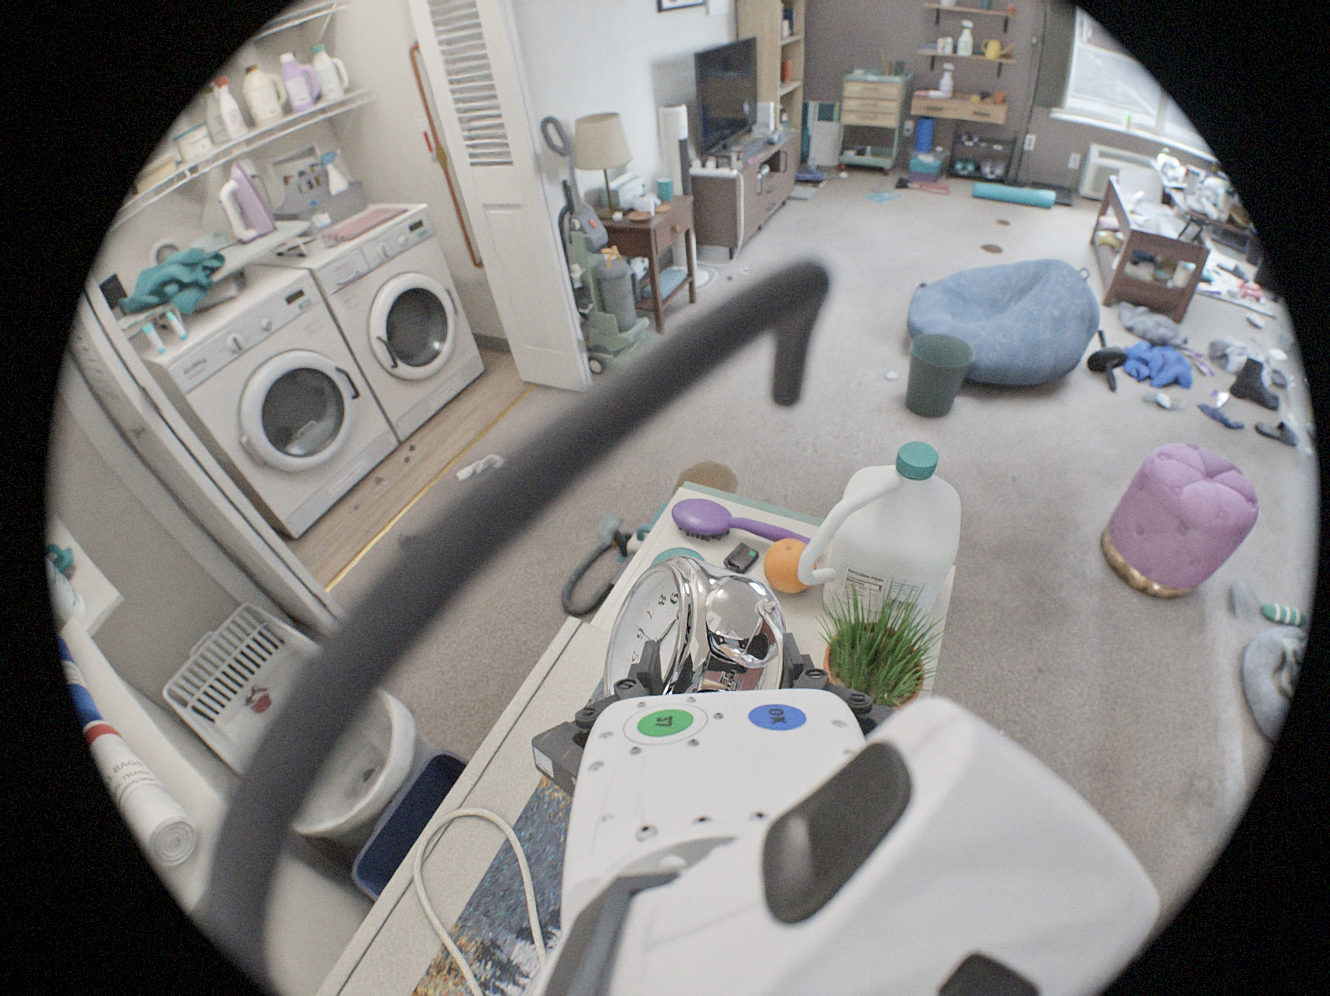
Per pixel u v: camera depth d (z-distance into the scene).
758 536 0.877
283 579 1.451
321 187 2.143
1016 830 0.073
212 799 0.489
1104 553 1.739
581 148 2.329
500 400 2.635
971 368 2.270
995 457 2.108
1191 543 1.420
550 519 2.073
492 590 1.868
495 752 0.577
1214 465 1.465
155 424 1.057
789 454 2.211
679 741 0.182
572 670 0.634
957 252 3.391
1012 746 0.083
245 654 1.671
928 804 0.073
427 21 1.604
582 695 0.612
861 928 0.070
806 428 2.312
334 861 1.228
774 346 0.062
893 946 0.070
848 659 0.614
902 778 0.079
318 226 1.884
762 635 0.290
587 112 2.460
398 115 2.161
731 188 3.126
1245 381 2.188
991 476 2.041
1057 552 1.781
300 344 1.892
